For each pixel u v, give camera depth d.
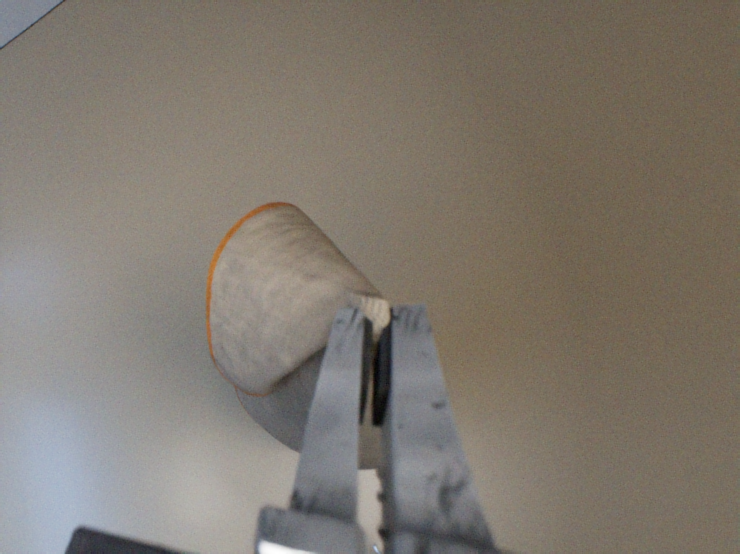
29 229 0.700
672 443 0.426
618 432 0.437
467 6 0.498
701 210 0.430
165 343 0.598
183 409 0.583
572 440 0.446
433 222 0.492
